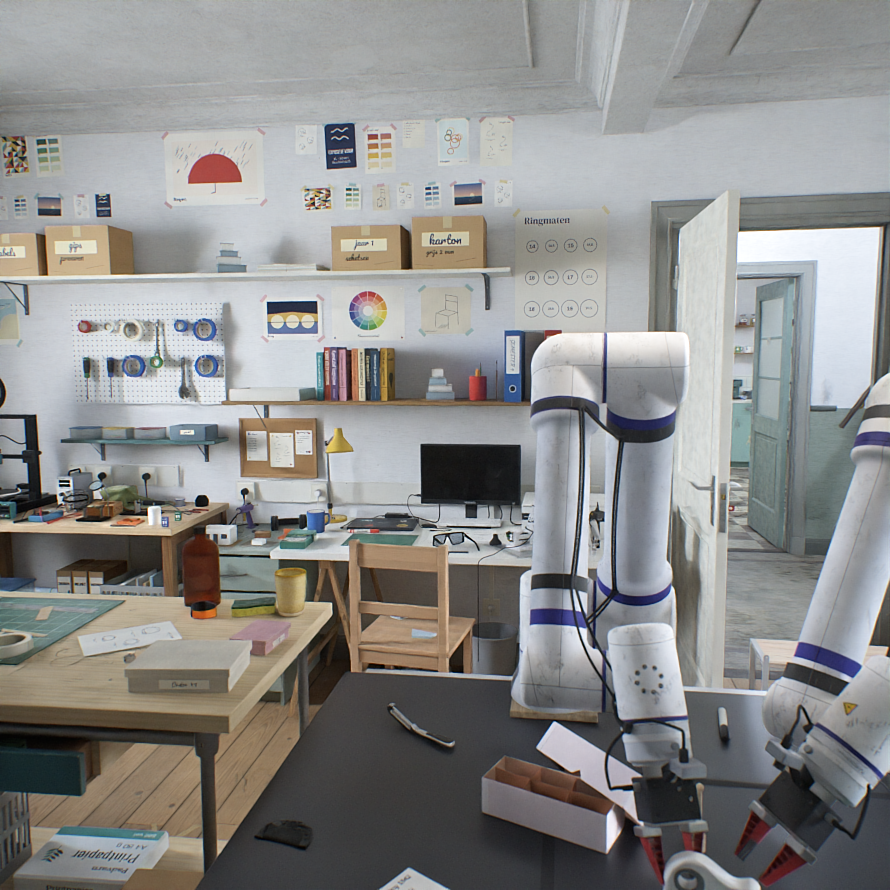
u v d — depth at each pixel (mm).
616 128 3525
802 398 6025
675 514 3685
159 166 3941
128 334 4036
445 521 3726
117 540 4196
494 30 2981
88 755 1607
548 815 1349
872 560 1319
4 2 2754
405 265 3706
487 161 3717
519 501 3723
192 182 3924
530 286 3754
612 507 1577
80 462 4176
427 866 1271
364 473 3970
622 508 1604
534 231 3723
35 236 3821
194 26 2940
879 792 1483
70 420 4157
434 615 2945
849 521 1360
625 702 1189
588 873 1253
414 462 3928
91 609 2104
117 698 1569
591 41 3038
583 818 1316
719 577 2900
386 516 3895
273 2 2741
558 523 1397
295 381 3966
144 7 2783
